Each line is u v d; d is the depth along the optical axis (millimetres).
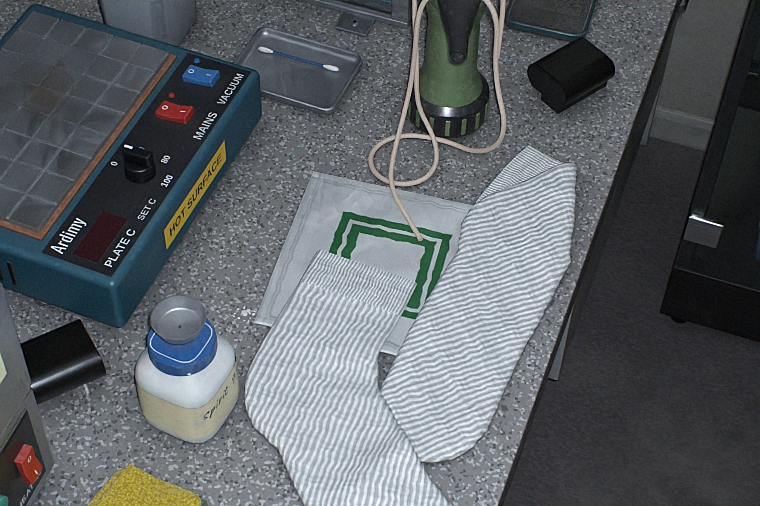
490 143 1156
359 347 1008
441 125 1144
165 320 917
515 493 1927
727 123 1787
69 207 1019
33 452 878
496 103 1186
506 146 1154
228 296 1049
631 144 1938
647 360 2074
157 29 1173
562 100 1164
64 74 1095
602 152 1152
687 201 2277
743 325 2046
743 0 2118
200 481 948
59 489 942
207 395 928
